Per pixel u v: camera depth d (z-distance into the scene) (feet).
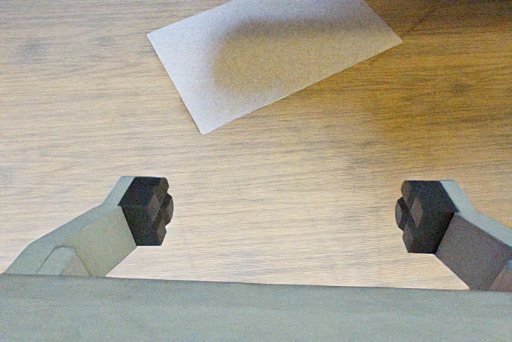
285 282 0.612
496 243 0.256
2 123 0.761
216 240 0.645
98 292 0.198
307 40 0.846
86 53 0.844
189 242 0.644
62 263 0.248
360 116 0.757
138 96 0.787
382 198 0.676
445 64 0.817
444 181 0.320
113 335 0.175
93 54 0.843
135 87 0.798
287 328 0.175
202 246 0.640
